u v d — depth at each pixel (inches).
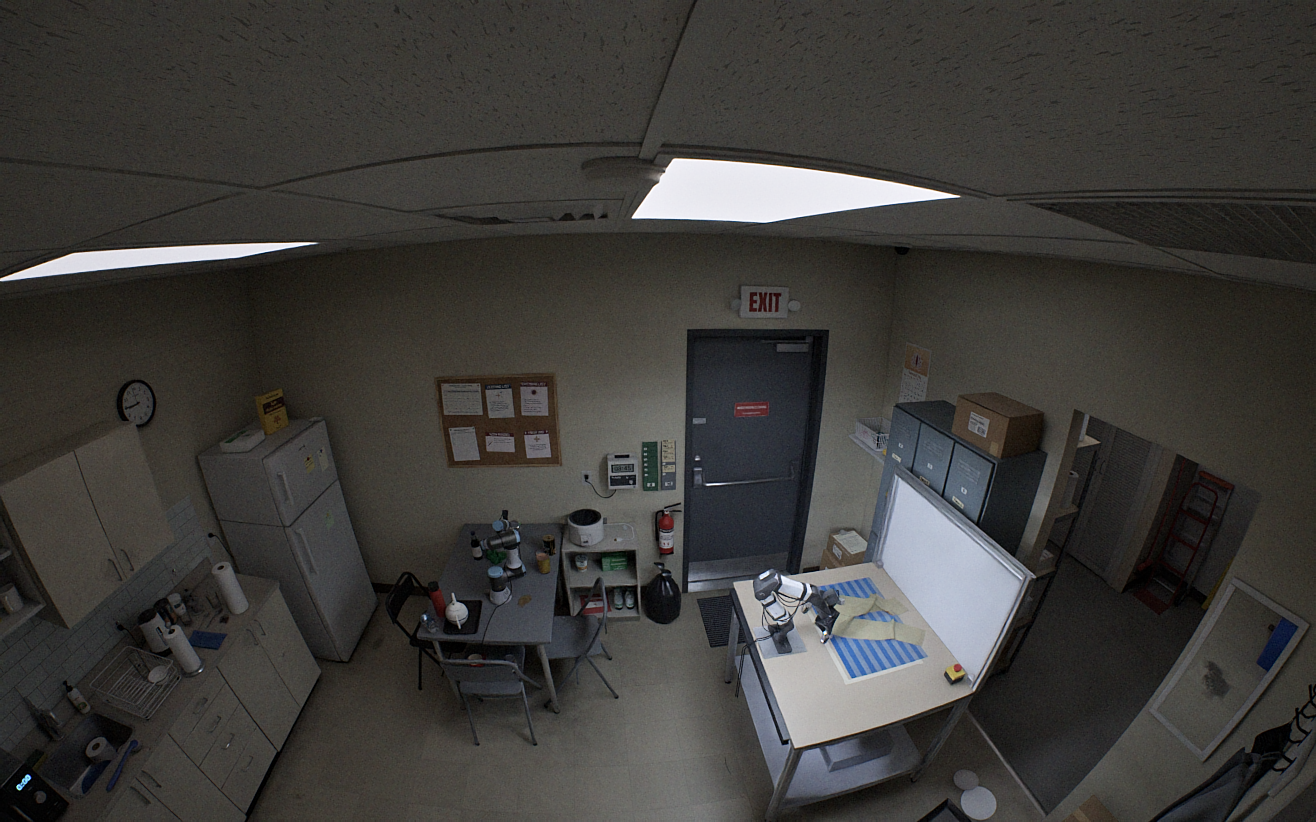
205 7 4.18
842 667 71.34
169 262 40.85
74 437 39.57
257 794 50.74
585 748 84.51
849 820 64.19
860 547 132.64
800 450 138.94
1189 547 92.92
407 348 109.47
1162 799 30.49
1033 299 74.01
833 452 135.70
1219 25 3.36
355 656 99.06
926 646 73.23
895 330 125.61
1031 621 88.33
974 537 67.27
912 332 117.36
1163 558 109.04
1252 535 29.84
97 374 46.70
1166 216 17.36
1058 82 8.18
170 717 37.25
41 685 23.62
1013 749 70.82
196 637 54.63
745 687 94.25
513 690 81.69
